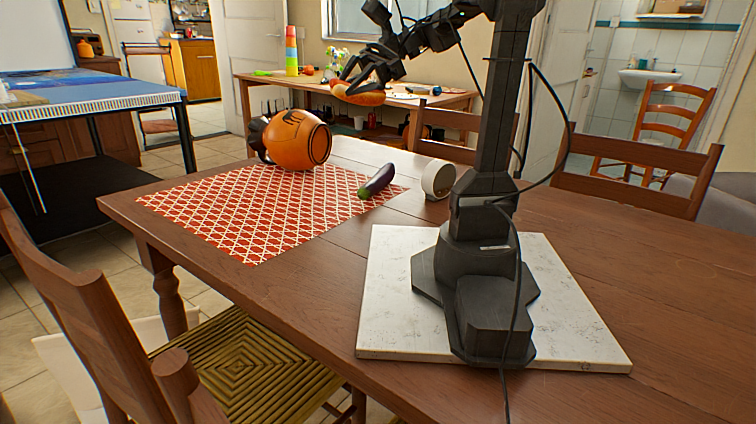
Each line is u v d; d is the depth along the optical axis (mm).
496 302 525
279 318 589
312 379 853
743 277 735
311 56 3529
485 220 607
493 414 455
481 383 494
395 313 580
